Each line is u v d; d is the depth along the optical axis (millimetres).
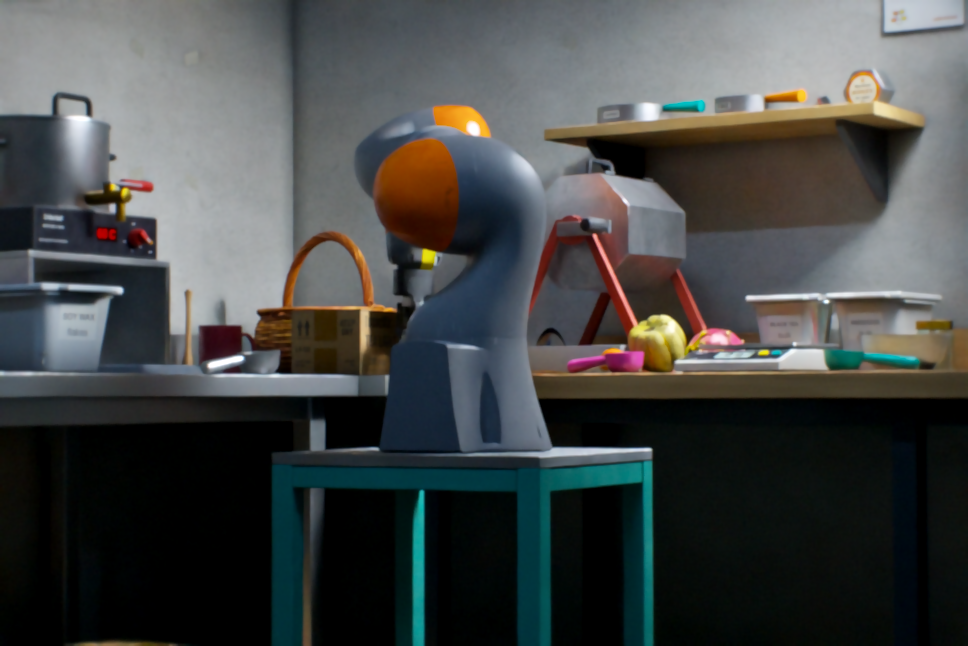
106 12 4081
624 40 4116
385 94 4427
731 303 3971
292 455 2896
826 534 3852
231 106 4388
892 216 3801
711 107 4007
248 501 4404
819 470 3863
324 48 4519
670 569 4025
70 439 3882
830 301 3500
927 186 3766
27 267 3393
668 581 4026
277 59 4520
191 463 4257
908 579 3116
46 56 3943
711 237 3999
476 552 4267
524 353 2958
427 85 4369
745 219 3961
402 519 3203
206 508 4293
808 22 3903
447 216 2913
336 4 4505
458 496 4295
